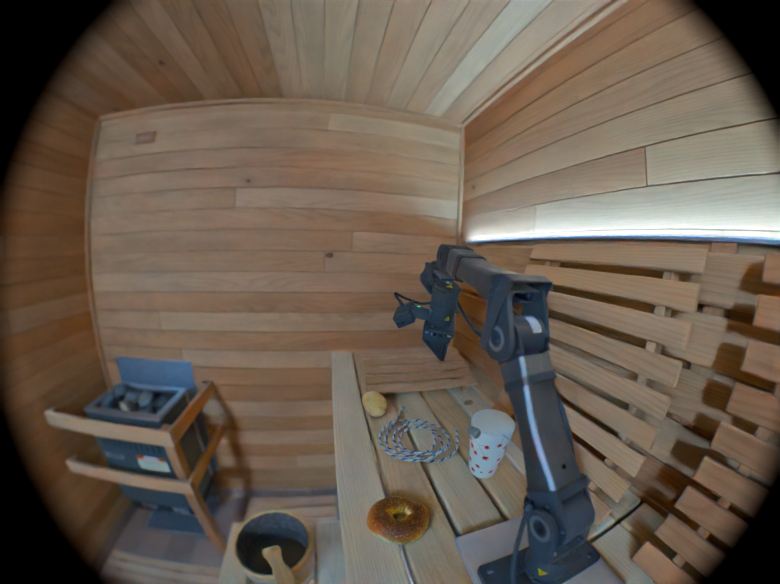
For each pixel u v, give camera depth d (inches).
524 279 12.89
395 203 43.12
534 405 11.65
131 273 32.57
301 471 47.07
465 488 17.12
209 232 35.81
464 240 45.32
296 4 16.31
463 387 32.88
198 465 29.52
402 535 12.28
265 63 25.03
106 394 26.92
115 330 32.79
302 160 37.86
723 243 9.38
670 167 12.55
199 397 33.71
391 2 17.04
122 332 33.30
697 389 10.33
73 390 24.19
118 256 31.30
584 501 9.01
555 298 19.97
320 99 35.82
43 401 17.85
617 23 12.48
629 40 12.21
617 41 13.27
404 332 47.55
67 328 24.46
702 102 8.90
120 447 25.63
